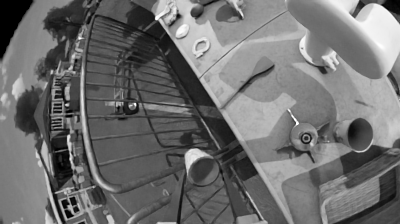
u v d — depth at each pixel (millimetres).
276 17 365
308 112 377
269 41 392
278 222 1187
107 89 2531
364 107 290
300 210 415
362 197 305
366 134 235
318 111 363
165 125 1654
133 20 1961
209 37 482
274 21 368
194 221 1661
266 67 404
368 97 278
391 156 212
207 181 199
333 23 103
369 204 289
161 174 600
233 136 1289
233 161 1233
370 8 62
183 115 1511
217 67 485
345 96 317
